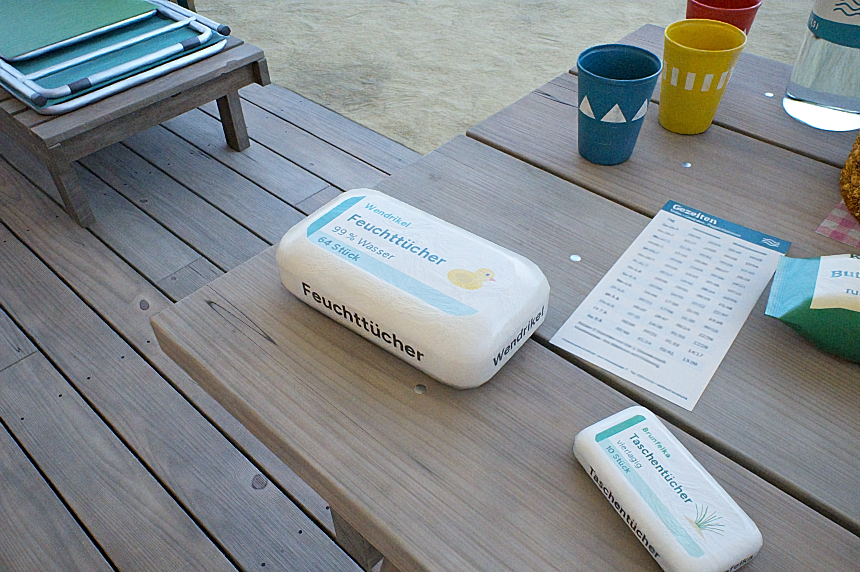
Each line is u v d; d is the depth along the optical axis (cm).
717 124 72.4
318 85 243.5
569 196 63.2
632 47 64.5
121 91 172.3
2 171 207.0
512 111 74.7
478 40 266.6
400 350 47.1
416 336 45.1
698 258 56.5
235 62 182.1
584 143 66.2
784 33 264.8
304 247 50.2
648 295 53.5
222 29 184.2
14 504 126.2
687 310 52.2
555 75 244.2
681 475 39.6
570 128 71.9
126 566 117.3
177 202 193.5
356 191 55.3
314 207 190.2
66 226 186.6
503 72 247.1
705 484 39.2
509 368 48.6
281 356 49.9
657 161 67.1
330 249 49.7
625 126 63.2
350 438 44.6
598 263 56.4
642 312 52.2
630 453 40.8
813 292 47.5
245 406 46.9
